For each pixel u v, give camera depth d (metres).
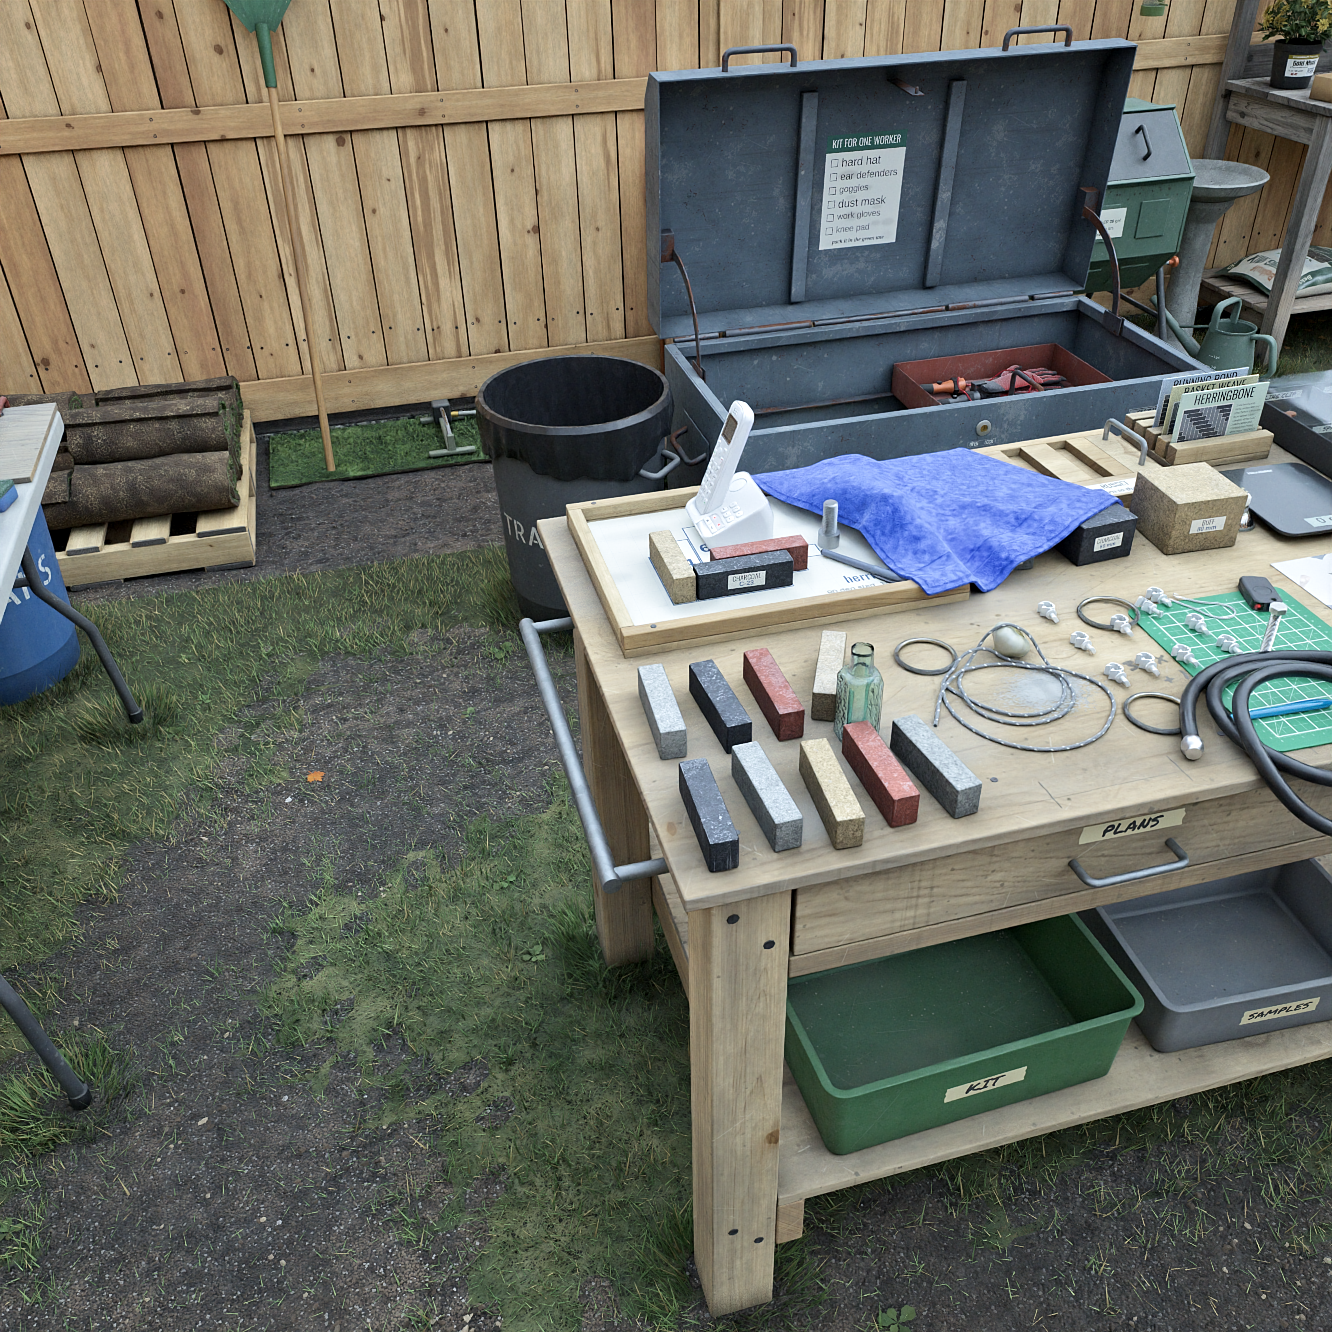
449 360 4.198
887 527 1.636
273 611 3.200
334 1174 1.870
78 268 3.754
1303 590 1.591
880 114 3.119
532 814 2.533
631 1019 2.095
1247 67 4.318
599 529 1.741
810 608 1.527
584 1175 1.858
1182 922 1.922
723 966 1.282
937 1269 1.730
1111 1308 1.683
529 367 3.051
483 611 3.184
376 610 3.199
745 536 1.674
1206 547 1.678
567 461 2.761
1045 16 4.117
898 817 1.228
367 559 3.450
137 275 3.807
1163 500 1.658
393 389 4.201
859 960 1.337
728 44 3.880
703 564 1.575
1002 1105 1.652
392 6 3.595
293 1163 1.887
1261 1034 1.750
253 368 4.054
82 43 3.446
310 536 3.603
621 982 2.147
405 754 2.705
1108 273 3.913
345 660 3.014
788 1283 1.713
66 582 3.342
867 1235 1.773
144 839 2.498
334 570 3.375
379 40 3.634
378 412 4.276
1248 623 1.526
